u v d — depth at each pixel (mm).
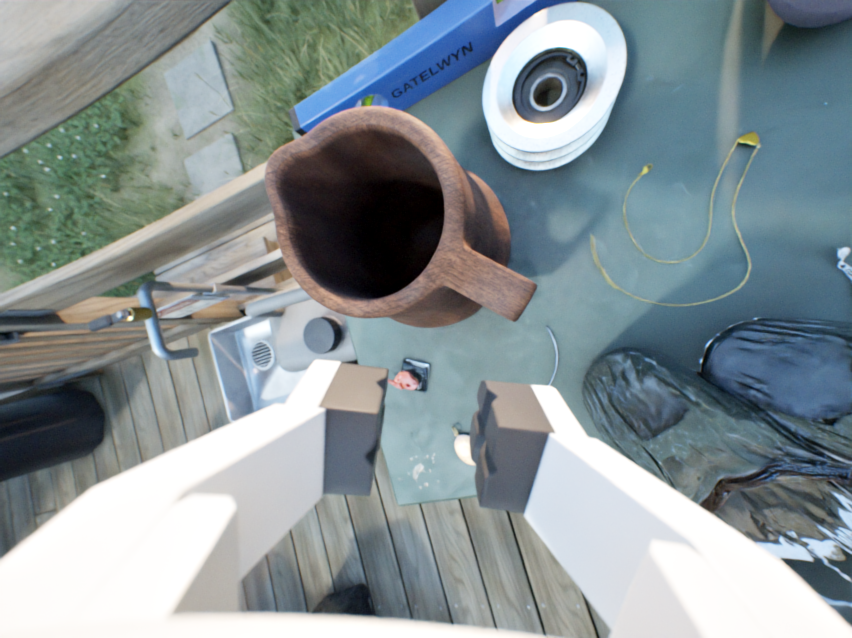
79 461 1743
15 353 1071
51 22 255
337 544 1288
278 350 737
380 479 1218
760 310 262
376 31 1623
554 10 262
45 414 1552
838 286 250
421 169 228
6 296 704
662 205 278
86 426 1629
